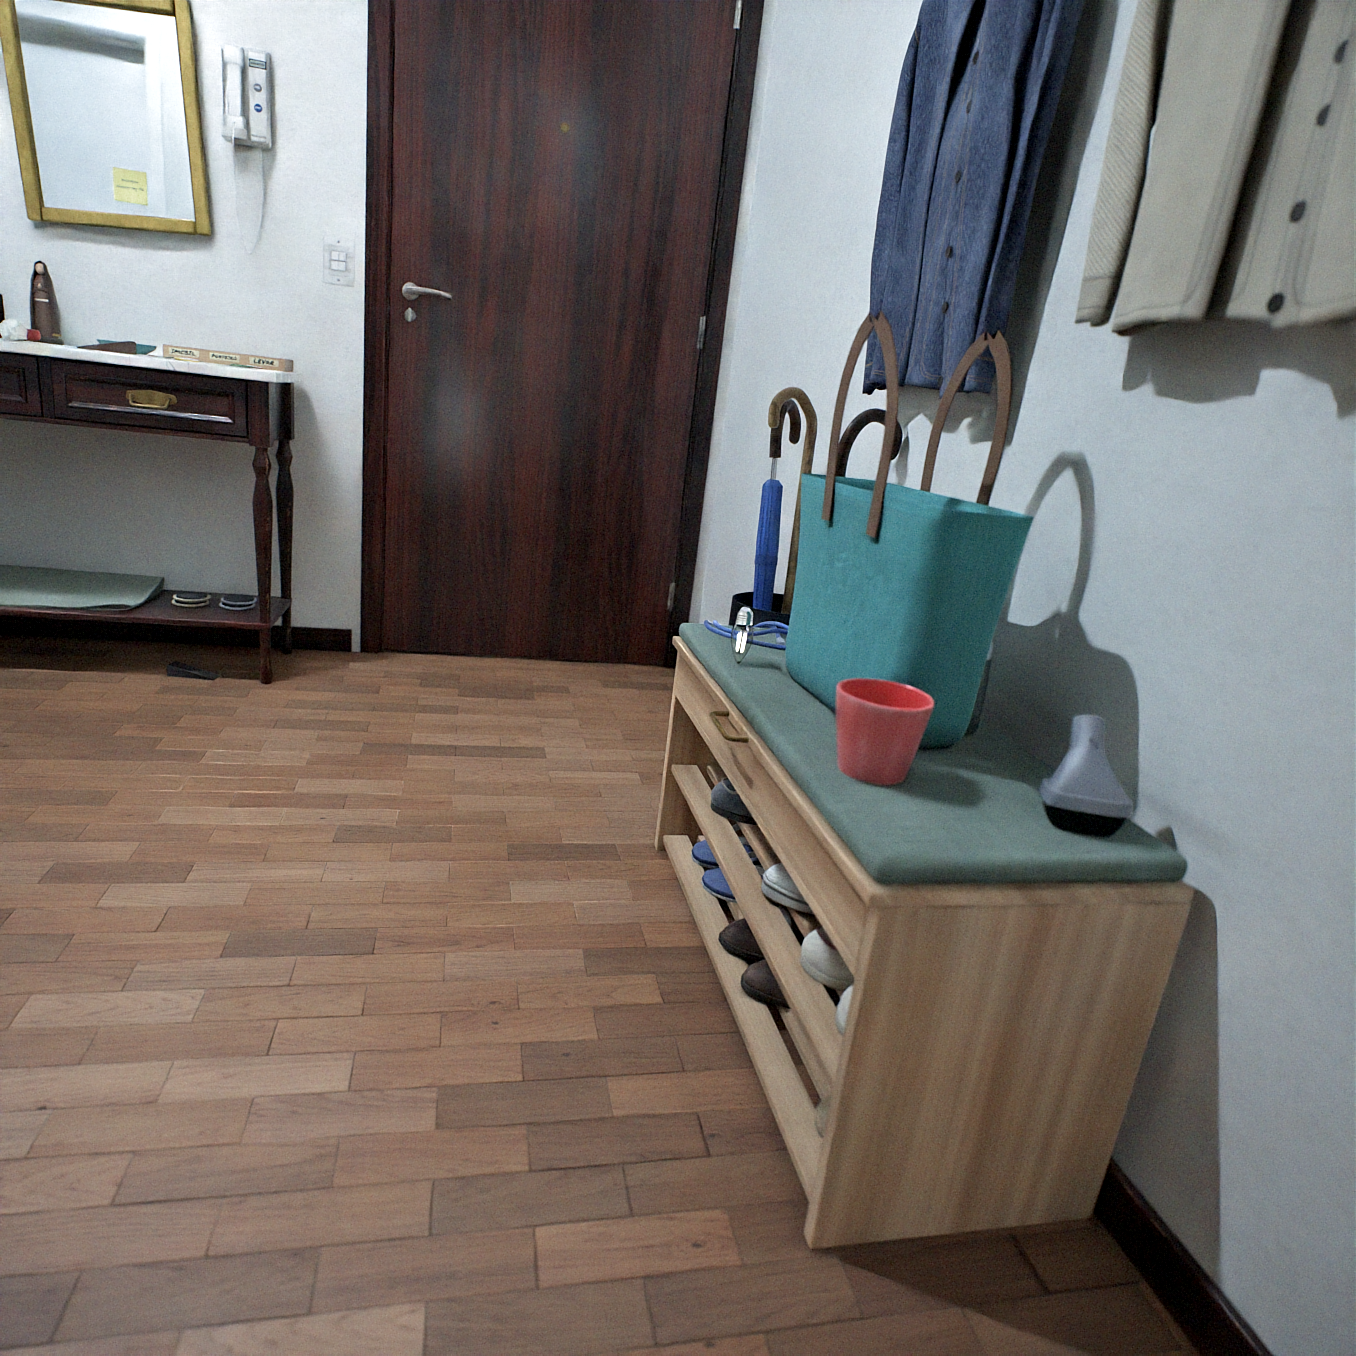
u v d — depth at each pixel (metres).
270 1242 0.897
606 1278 0.902
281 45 2.275
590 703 2.570
